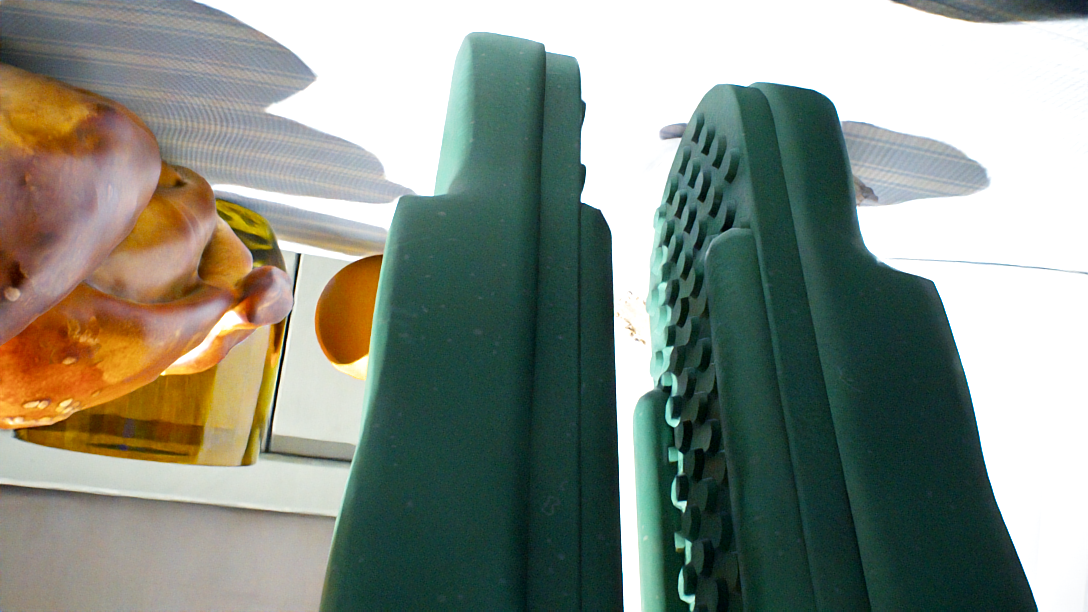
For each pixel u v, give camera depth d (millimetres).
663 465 92
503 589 56
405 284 69
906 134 178
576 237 76
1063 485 265
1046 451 266
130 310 212
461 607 55
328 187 295
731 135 90
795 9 132
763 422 69
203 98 218
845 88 159
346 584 55
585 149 215
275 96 208
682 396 91
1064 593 261
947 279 278
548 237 75
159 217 234
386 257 71
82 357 207
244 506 525
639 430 96
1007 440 268
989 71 144
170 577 523
